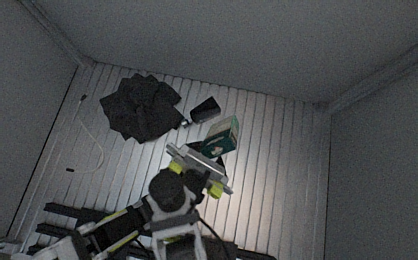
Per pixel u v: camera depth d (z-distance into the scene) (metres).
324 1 0.470
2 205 0.741
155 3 0.578
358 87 0.716
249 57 0.715
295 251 0.761
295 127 0.887
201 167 0.413
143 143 0.873
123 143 0.873
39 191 0.824
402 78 0.587
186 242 0.349
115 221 0.471
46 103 0.841
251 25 0.581
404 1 0.433
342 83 0.738
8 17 0.631
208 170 0.411
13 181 0.765
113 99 0.921
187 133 0.883
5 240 0.752
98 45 0.842
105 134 0.884
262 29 0.586
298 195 0.813
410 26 0.483
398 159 0.548
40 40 0.754
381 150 0.607
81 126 0.904
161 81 0.948
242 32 0.613
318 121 0.893
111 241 0.435
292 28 0.560
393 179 0.550
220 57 0.751
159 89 0.914
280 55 0.671
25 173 0.810
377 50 0.568
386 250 0.529
